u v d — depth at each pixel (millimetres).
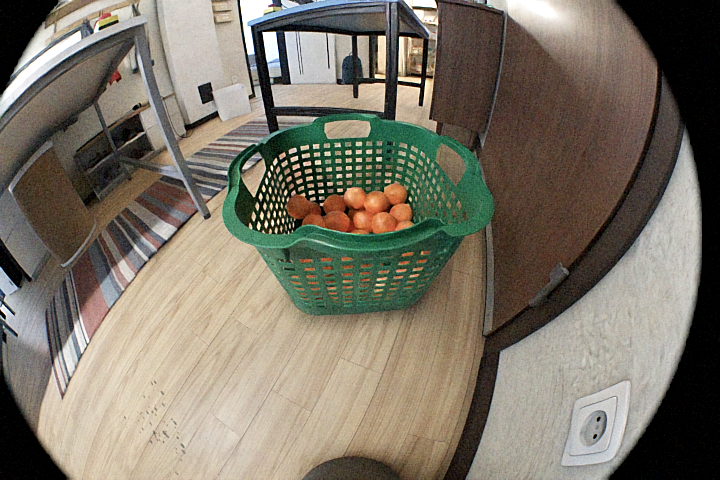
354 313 484
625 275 87
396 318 470
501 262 449
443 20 604
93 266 592
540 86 290
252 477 226
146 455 190
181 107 1651
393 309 479
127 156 1326
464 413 300
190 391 345
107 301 477
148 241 677
